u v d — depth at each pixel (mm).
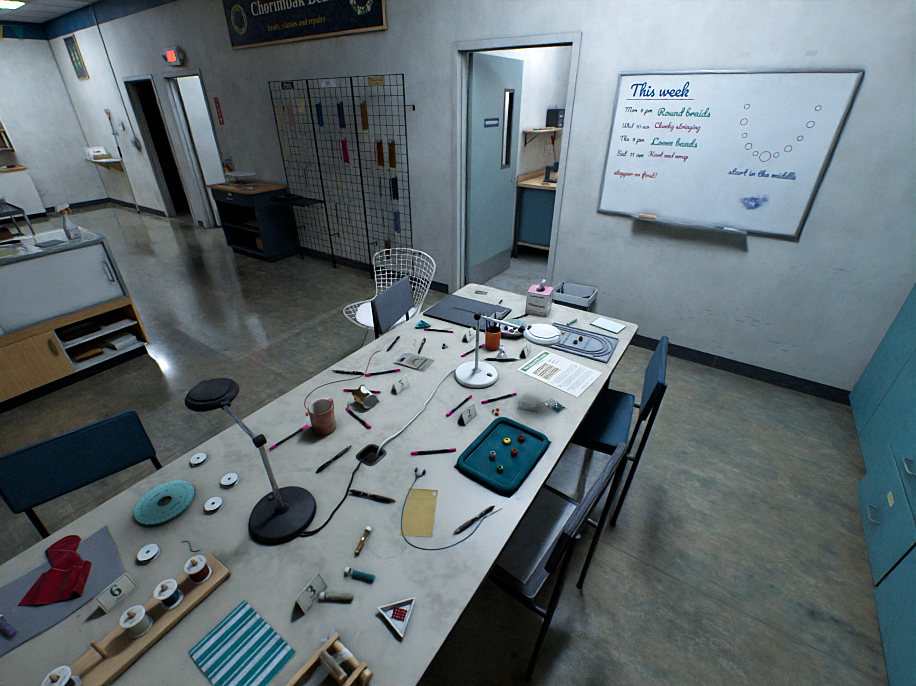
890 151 2077
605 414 1889
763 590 1646
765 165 2384
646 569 1732
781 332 2707
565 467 2225
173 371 3033
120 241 5952
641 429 2478
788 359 2749
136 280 4612
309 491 1189
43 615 886
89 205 8120
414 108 3541
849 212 2269
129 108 6336
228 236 5365
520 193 4772
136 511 1115
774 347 2767
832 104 2119
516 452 1288
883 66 1967
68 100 7416
